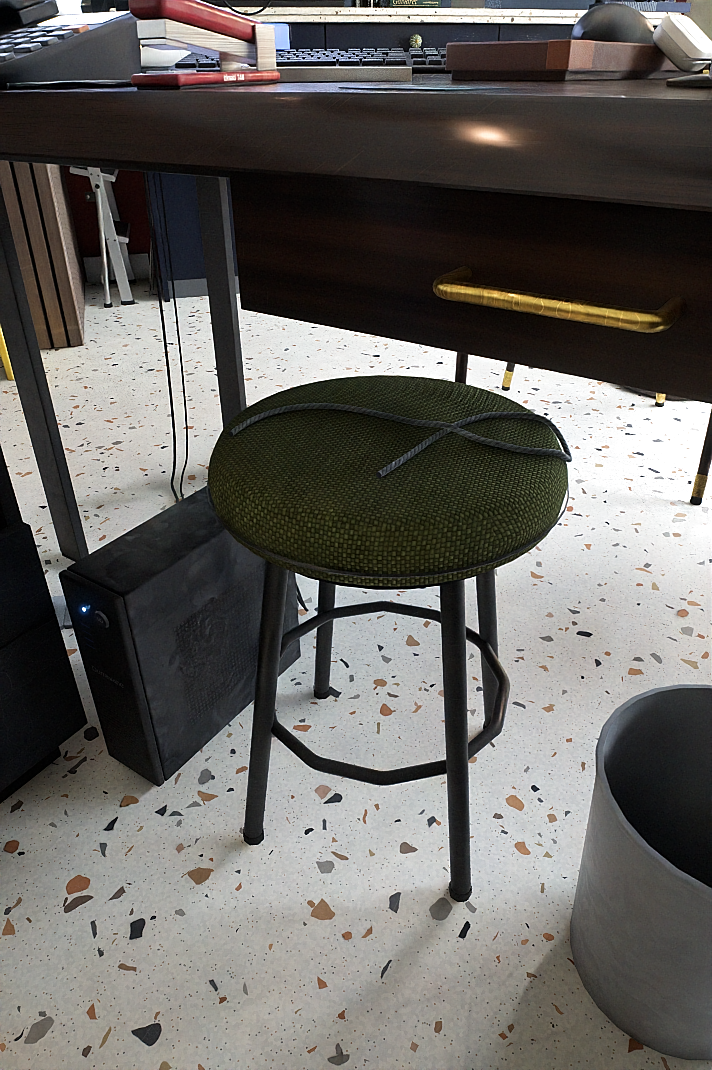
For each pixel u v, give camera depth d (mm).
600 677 1080
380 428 670
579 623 1184
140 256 3053
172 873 823
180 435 1792
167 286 2760
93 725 1010
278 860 836
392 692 1059
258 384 2069
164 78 467
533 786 919
